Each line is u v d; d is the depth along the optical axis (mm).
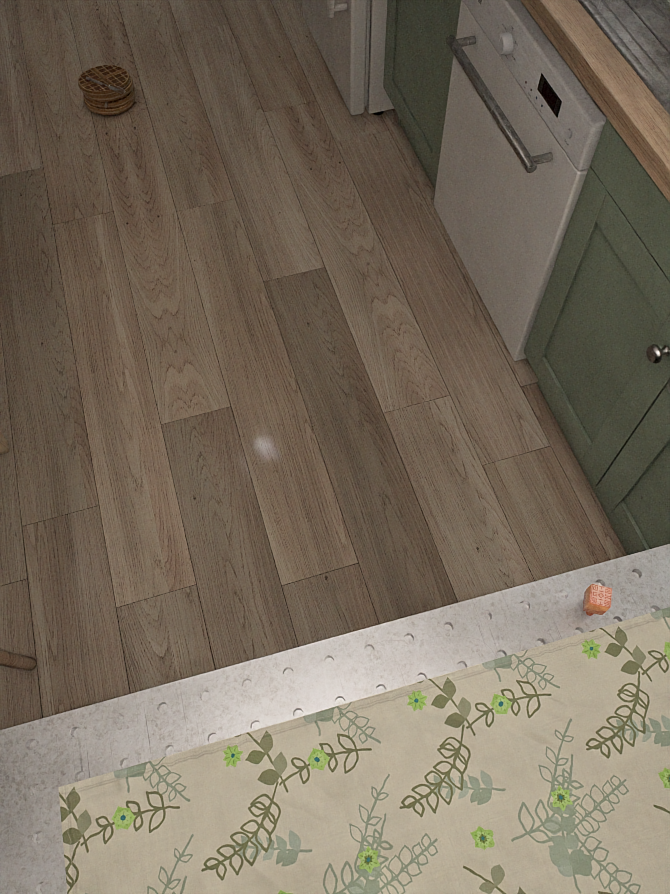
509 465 1881
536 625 930
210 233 2284
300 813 830
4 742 872
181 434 1939
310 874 802
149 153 2463
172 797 840
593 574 961
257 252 2244
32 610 1716
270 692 895
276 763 856
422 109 2117
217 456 1906
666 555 972
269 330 2099
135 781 849
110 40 2766
